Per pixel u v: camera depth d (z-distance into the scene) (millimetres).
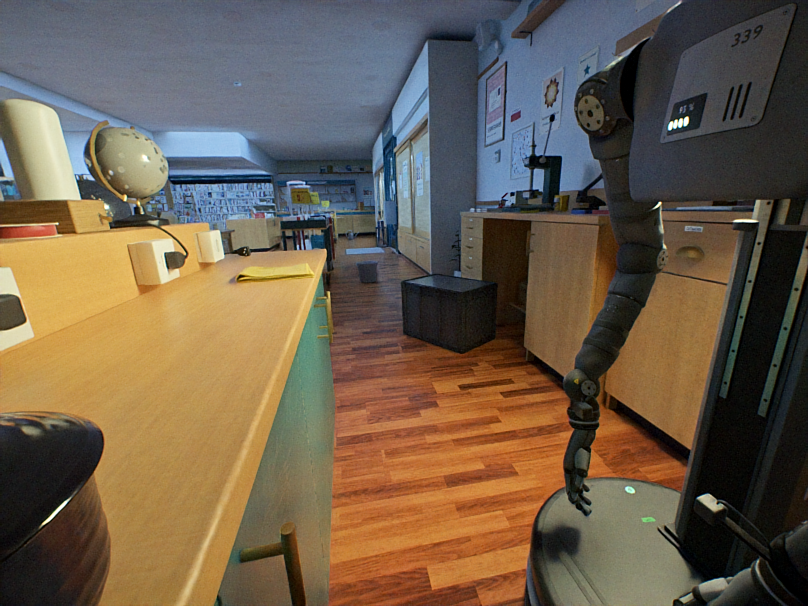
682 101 460
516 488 1235
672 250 1261
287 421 513
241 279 810
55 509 107
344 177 14369
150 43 4047
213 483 215
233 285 797
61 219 625
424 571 964
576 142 2530
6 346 386
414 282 2598
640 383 1451
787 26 361
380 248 8586
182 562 167
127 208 1155
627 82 548
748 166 393
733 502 622
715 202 1491
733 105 402
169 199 13308
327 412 1181
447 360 2273
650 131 520
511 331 2753
